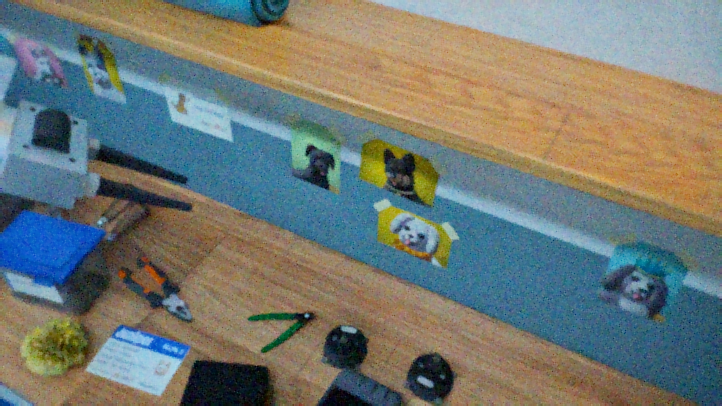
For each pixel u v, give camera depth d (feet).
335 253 4.097
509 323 3.735
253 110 3.716
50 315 3.969
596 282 3.234
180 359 3.751
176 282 4.187
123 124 4.452
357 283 4.132
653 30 2.381
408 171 3.400
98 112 4.514
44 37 4.294
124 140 4.566
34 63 4.534
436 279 3.819
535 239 3.260
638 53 2.458
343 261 4.064
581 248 3.152
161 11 2.752
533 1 2.537
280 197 4.084
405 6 2.827
